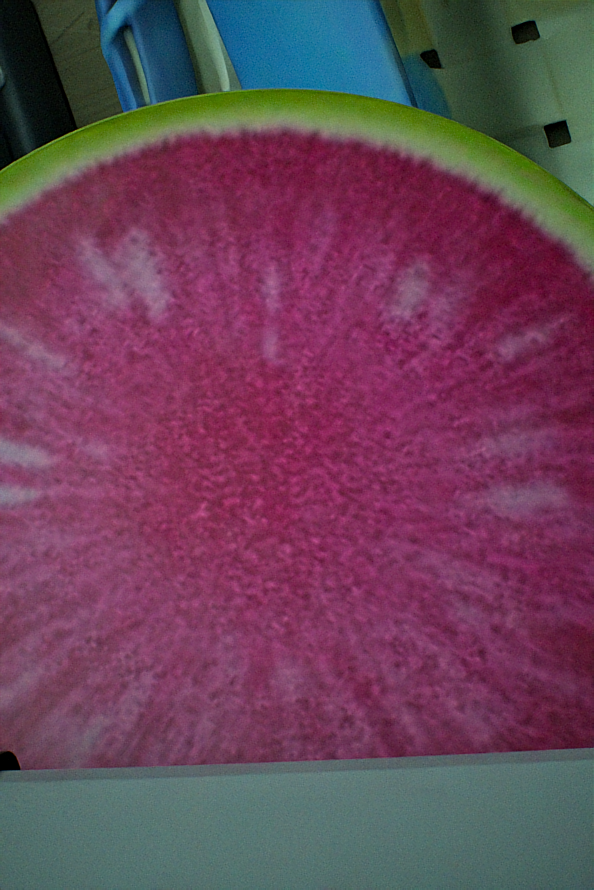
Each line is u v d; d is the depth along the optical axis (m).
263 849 0.099
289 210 0.160
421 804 0.105
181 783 0.110
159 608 0.147
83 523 0.150
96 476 0.152
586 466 0.150
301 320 0.156
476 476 0.150
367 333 0.155
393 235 0.158
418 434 0.152
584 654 0.144
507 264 0.157
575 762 0.111
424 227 0.159
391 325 0.155
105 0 0.332
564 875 0.094
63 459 0.152
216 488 0.151
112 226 0.160
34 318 0.157
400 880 0.094
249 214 0.160
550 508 0.149
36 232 0.160
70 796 0.108
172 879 0.096
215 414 0.153
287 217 0.160
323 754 0.142
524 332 0.155
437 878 0.094
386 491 0.150
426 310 0.156
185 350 0.155
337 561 0.148
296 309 0.156
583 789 0.106
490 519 0.149
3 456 0.153
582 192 0.423
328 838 0.100
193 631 0.147
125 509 0.151
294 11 0.202
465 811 0.104
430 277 0.157
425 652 0.145
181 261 0.158
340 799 0.106
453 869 0.095
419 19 0.420
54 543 0.150
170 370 0.155
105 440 0.153
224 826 0.103
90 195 0.161
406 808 0.105
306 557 0.148
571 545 0.148
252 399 0.154
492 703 0.143
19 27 0.461
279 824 0.103
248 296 0.157
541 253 0.157
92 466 0.152
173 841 0.101
